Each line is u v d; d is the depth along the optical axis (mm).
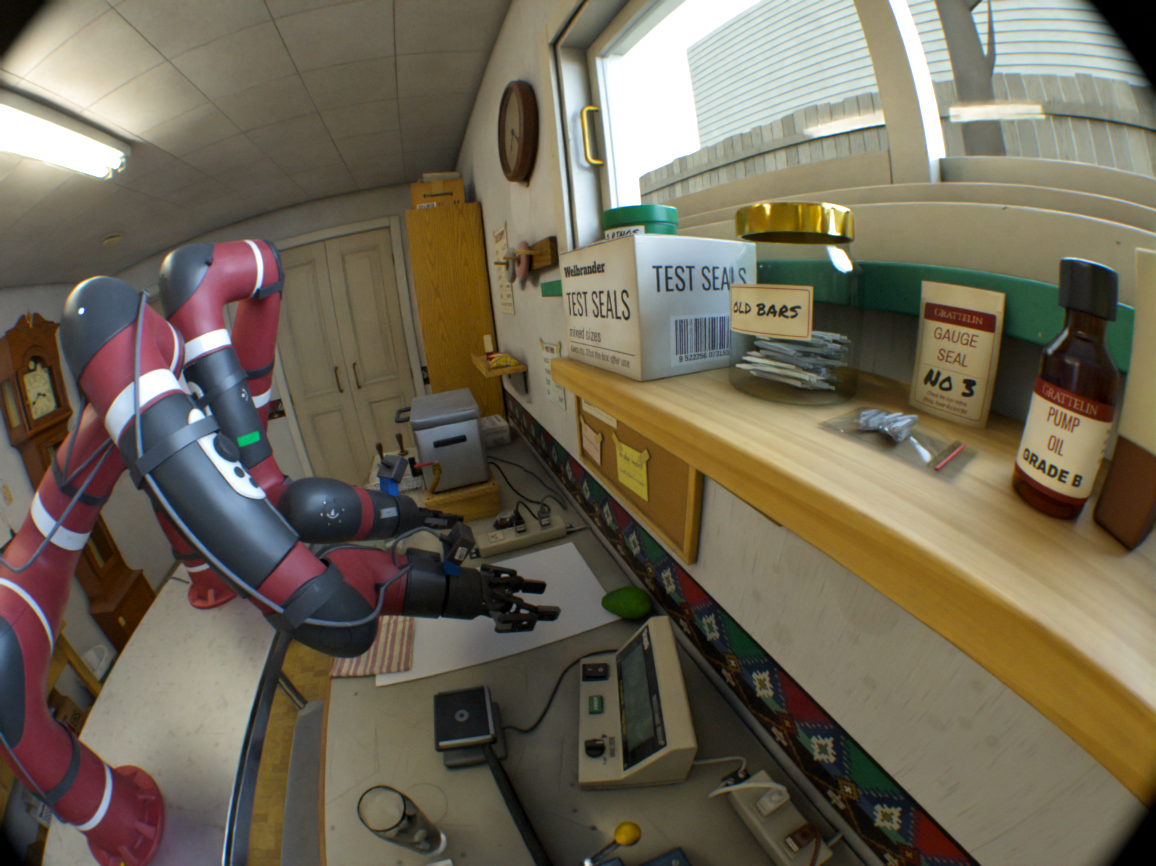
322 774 368
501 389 1683
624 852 292
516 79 715
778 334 158
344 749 413
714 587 474
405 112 1138
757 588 392
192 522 232
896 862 161
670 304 216
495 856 293
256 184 1319
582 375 264
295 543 299
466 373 1606
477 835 317
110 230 885
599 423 713
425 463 881
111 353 187
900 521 80
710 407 175
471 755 410
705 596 499
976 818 104
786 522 116
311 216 1898
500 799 365
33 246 472
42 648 133
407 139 1403
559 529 883
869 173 210
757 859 251
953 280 125
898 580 76
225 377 433
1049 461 60
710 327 233
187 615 580
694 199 419
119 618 1129
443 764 409
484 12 627
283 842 553
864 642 254
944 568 63
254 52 475
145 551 1705
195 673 448
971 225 120
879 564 82
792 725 344
